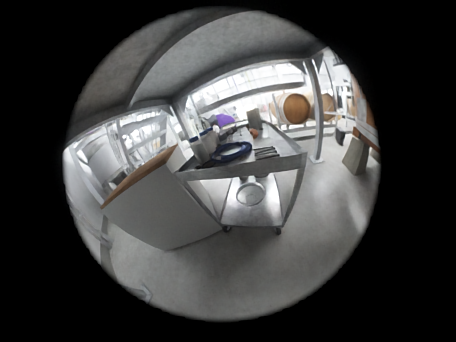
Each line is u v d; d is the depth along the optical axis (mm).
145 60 200
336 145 800
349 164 414
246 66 582
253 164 234
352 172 359
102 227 705
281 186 851
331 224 276
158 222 438
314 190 598
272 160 211
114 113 376
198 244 621
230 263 419
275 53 404
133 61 145
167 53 213
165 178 374
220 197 1073
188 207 480
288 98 1024
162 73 428
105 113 291
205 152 409
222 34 204
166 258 499
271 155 271
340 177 469
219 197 1078
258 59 519
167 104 912
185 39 160
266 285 193
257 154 296
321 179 628
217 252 524
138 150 2376
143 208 370
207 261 465
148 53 162
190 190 414
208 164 386
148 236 445
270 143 345
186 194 445
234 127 728
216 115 2810
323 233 277
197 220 547
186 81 761
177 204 445
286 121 1279
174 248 605
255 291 176
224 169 272
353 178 322
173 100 1041
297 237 388
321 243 233
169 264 442
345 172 447
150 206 385
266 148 315
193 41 223
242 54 478
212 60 515
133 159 2277
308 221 431
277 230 458
